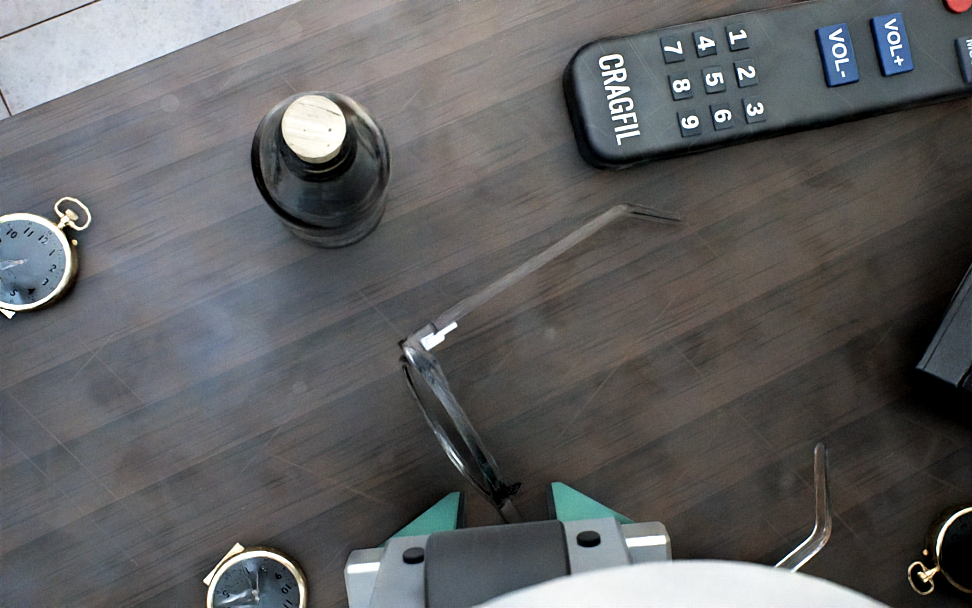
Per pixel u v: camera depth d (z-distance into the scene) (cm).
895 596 32.6
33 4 82.7
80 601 29.1
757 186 32.7
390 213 31.0
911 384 33.1
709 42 30.8
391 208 31.0
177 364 29.8
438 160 31.2
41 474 29.1
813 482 32.4
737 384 32.3
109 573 29.3
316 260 30.6
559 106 31.9
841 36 31.3
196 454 29.8
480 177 31.4
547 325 31.5
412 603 19.4
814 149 33.0
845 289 32.9
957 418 33.3
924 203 33.5
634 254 32.0
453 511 27.8
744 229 32.5
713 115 30.7
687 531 31.8
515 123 31.7
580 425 31.5
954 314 30.9
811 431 32.5
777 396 32.4
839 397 32.7
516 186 31.6
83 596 29.1
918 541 32.9
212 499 29.8
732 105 30.9
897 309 33.2
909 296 33.2
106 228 29.7
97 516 29.3
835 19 31.5
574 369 31.5
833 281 32.9
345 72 31.0
